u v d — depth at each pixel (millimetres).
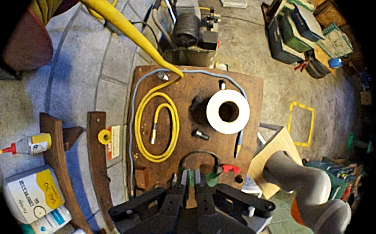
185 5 418
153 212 89
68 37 171
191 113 519
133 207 73
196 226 54
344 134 822
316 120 1064
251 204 62
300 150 1162
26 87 92
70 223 185
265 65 1199
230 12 1194
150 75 540
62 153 139
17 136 75
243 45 1229
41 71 128
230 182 508
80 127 294
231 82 478
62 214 132
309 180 250
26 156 100
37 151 99
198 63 875
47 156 146
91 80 326
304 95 1098
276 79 1185
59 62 178
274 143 577
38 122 148
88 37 244
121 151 581
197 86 506
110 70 408
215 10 1232
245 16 1157
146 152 558
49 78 163
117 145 539
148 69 540
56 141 127
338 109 874
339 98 840
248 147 484
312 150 1103
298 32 555
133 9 387
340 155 863
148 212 82
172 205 71
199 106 511
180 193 93
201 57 764
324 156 1003
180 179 129
